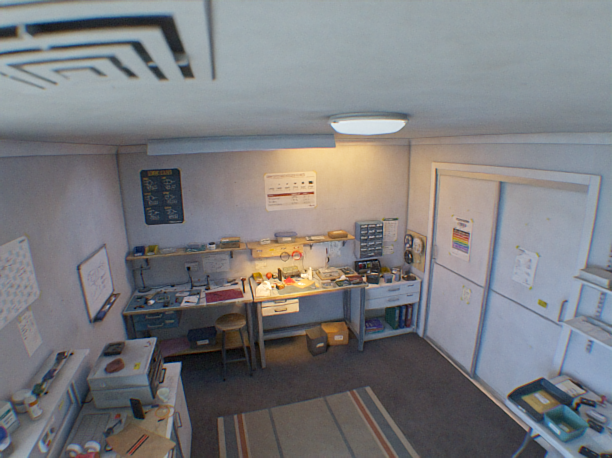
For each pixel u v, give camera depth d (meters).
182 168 3.341
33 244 1.574
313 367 3.474
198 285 3.519
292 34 0.355
